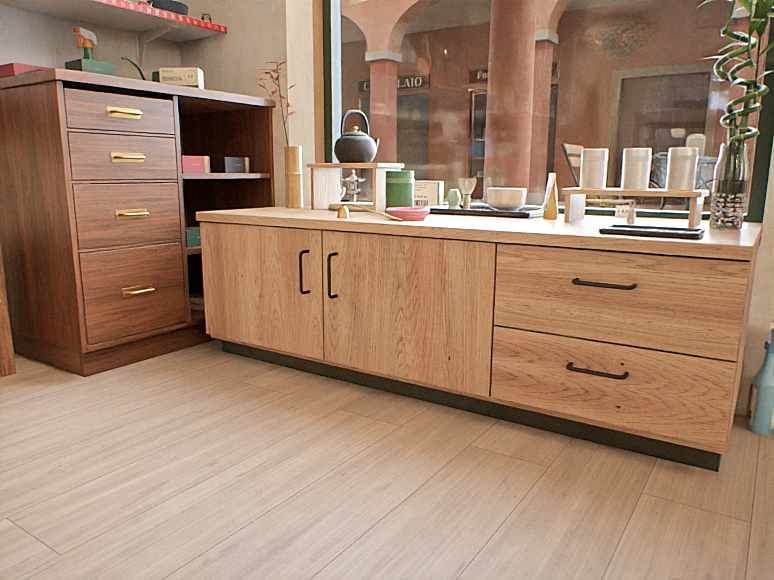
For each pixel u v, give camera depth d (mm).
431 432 1452
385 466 1282
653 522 1076
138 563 956
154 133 1900
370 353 1654
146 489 1181
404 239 1531
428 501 1145
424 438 1419
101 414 1546
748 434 1444
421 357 1561
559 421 1440
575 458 1321
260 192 2379
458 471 1262
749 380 1540
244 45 2325
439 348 1526
